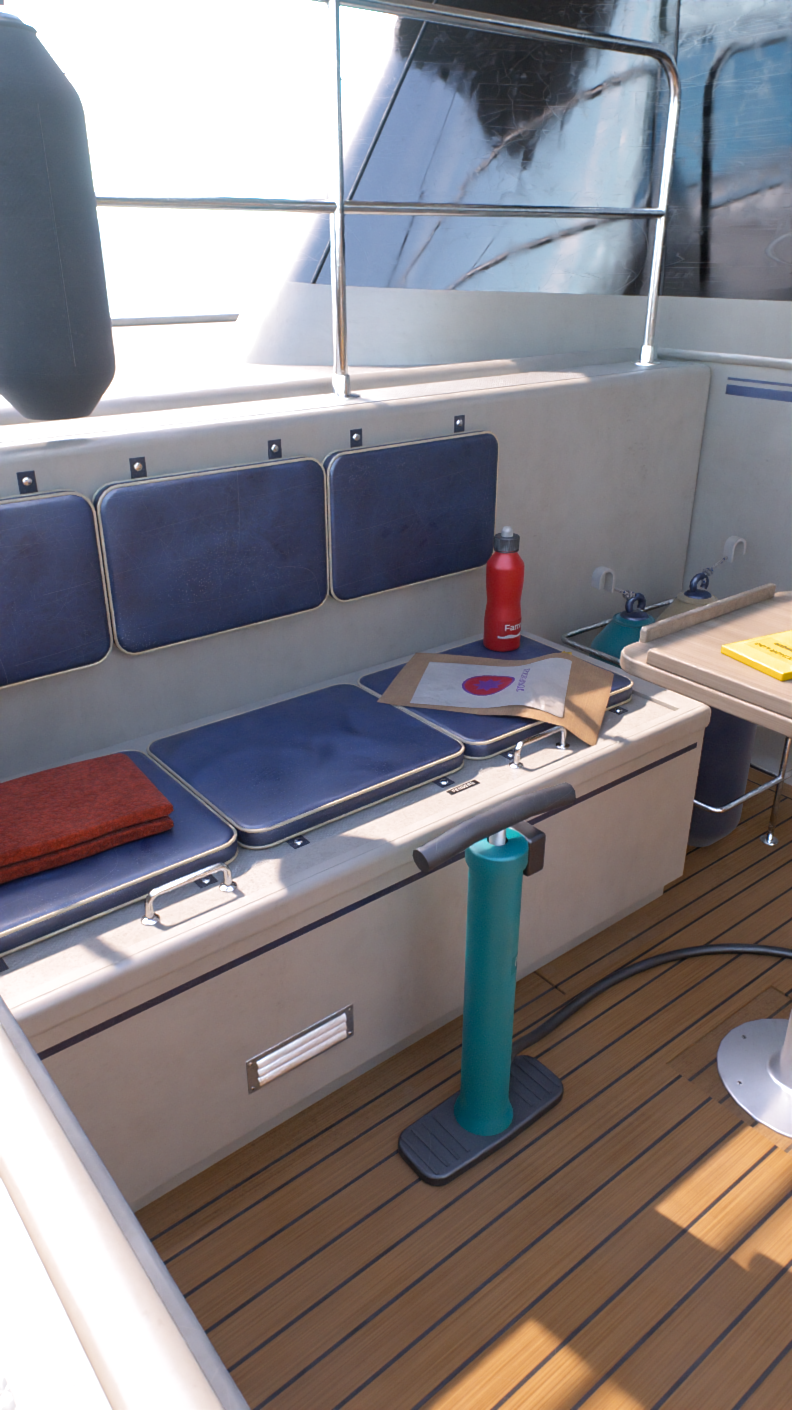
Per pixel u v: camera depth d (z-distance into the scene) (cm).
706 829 209.3
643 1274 127.0
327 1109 151.0
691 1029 165.8
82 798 132.8
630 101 218.6
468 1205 135.7
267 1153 143.8
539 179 223.2
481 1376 115.8
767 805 232.5
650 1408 112.9
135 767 140.9
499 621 188.9
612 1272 127.2
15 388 131.5
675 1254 129.5
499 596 187.0
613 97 218.7
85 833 126.3
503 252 226.3
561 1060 159.4
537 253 228.2
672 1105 151.4
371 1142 144.9
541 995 173.7
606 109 219.3
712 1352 118.5
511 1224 133.1
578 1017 168.2
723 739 199.9
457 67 217.5
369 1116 149.8
